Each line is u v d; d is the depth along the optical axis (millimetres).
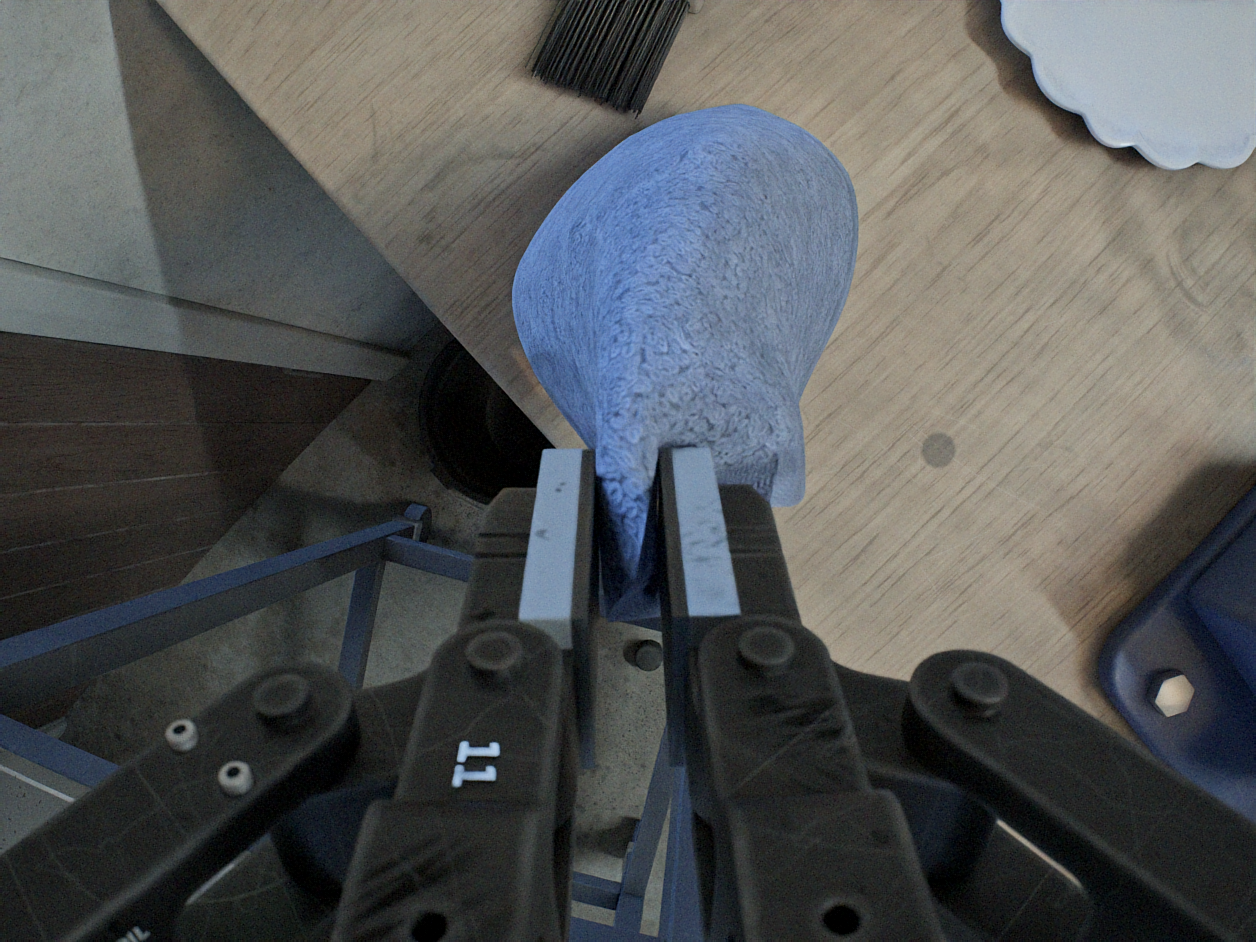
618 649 1256
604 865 1277
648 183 164
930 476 328
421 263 337
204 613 655
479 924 51
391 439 1263
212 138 547
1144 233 316
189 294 684
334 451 1270
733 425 120
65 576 921
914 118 320
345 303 947
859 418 329
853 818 58
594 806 1272
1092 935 62
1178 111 302
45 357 590
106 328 603
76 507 818
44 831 60
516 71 330
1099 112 303
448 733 71
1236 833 59
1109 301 319
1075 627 327
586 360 199
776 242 163
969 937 75
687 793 521
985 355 324
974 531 328
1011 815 66
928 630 331
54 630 499
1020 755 68
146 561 1101
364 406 1263
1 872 56
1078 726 70
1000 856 81
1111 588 325
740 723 72
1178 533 321
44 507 761
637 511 108
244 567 765
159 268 620
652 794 1055
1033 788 65
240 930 74
